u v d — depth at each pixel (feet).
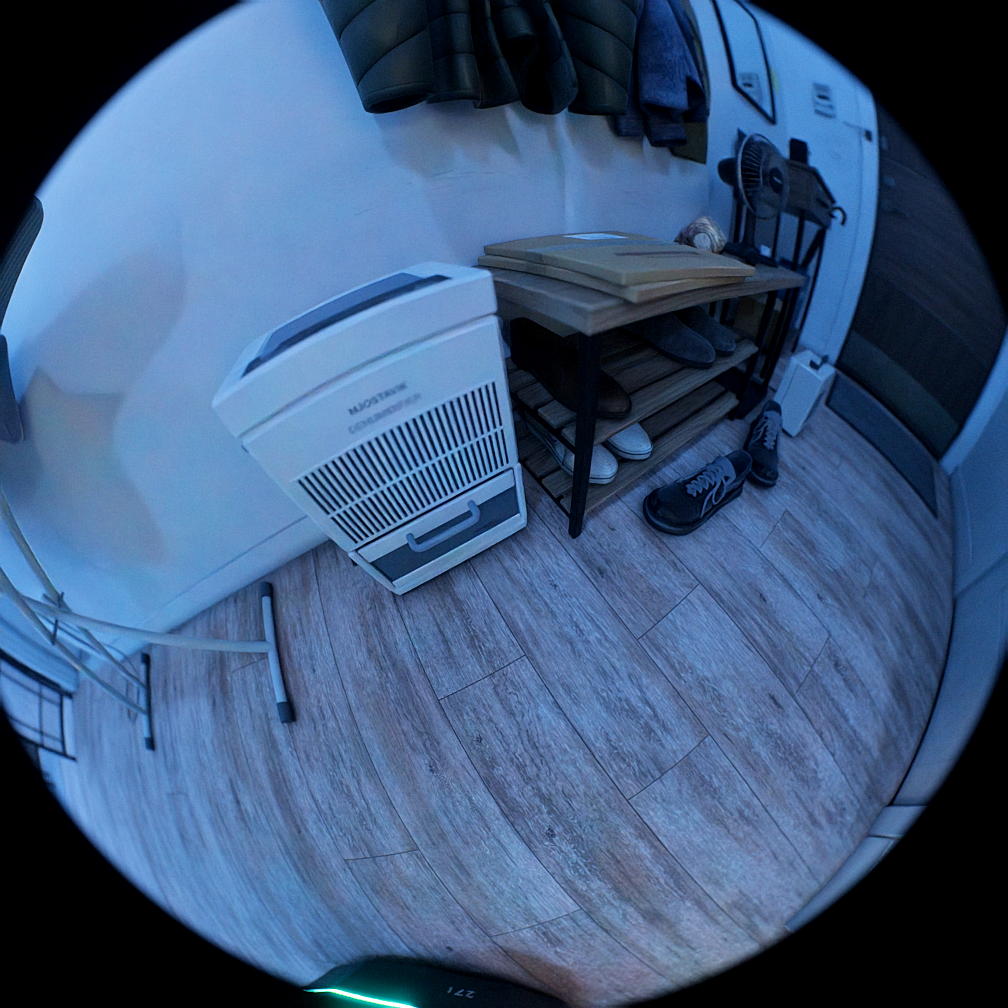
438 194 1.149
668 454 1.994
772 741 0.829
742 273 0.929
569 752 1.164
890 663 0.624
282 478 0.950
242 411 0.728
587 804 0.939
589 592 1.746
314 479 1.024
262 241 0.887
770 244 2.545
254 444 0.814
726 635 1.362
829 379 1.699
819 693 0.864
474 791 1.073
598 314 0.844
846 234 1.382
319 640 1.744
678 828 0.689
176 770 0.803
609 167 1.308
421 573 1.801
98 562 1.000
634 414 1.451
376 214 1.094
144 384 0.876
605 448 2.120
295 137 0.583
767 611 1.358
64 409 0.480
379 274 1.332
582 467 1.436
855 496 1.582
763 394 2.622
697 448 2.310
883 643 0.761
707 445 2.312
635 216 1.674
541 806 0.974
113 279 0.430
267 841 0.648
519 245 1.265
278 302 1.142
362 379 0.898
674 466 2.234
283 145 0.585
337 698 1.473
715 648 1.336
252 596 2.014
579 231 1.631
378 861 0.723
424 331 0.898
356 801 1.013
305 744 1.247
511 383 1.775
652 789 0.911
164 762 0.802
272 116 0.424
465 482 1.457
